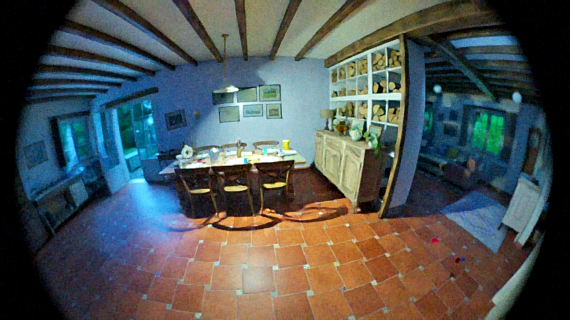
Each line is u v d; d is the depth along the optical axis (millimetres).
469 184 2244
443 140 4193
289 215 2367
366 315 889
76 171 1943
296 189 3143
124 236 1612
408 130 1641
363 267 1391
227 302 1081
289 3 1138
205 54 2473
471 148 3097
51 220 944
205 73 2930
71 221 1457
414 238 1618
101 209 2097
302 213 2403
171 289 1091
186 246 1689
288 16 1328
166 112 3043
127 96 2628
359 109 2589
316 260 1562
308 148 3971
